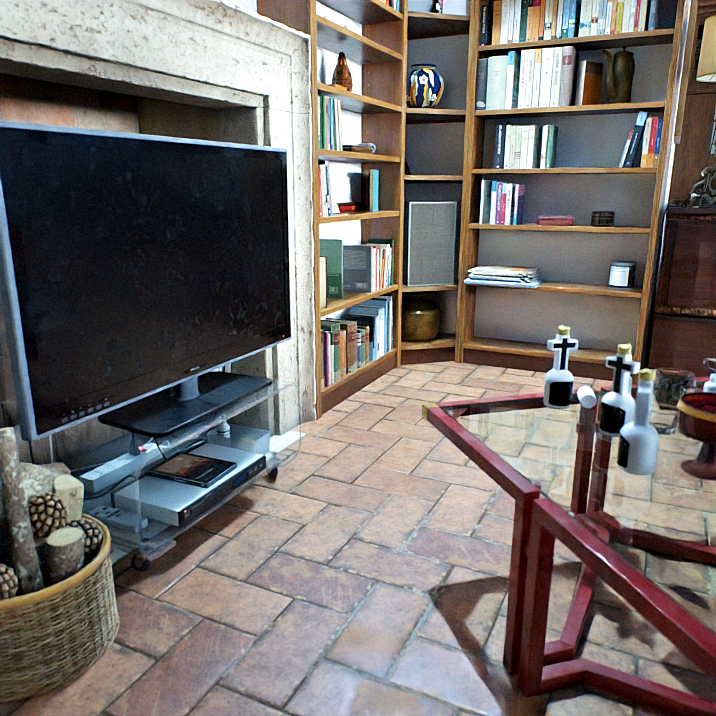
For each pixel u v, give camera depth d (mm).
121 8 1415
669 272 2815
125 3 1422
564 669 1127
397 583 1424
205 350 1670
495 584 1421
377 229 2981
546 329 3163
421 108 2936
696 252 2756
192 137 2078
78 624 1169
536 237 3079
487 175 3110
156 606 1343
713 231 2709
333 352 2499
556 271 3076
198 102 1841
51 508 1157
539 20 2702
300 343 2295
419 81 2868
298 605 1348
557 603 1357
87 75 1400
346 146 2545
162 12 1521
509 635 1143
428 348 3178
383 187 2918
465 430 1322
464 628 1279
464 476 1950
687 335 2815
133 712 1073
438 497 1817
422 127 3192
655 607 771
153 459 1840
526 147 2852
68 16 1297
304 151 2140
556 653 1170
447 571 1470
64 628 1114
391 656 1202
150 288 1463
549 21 2691
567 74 2676
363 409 2531
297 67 2060
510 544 1579
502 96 2815
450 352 3218
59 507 1170
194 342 1626
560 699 1102
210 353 1687
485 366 3139
